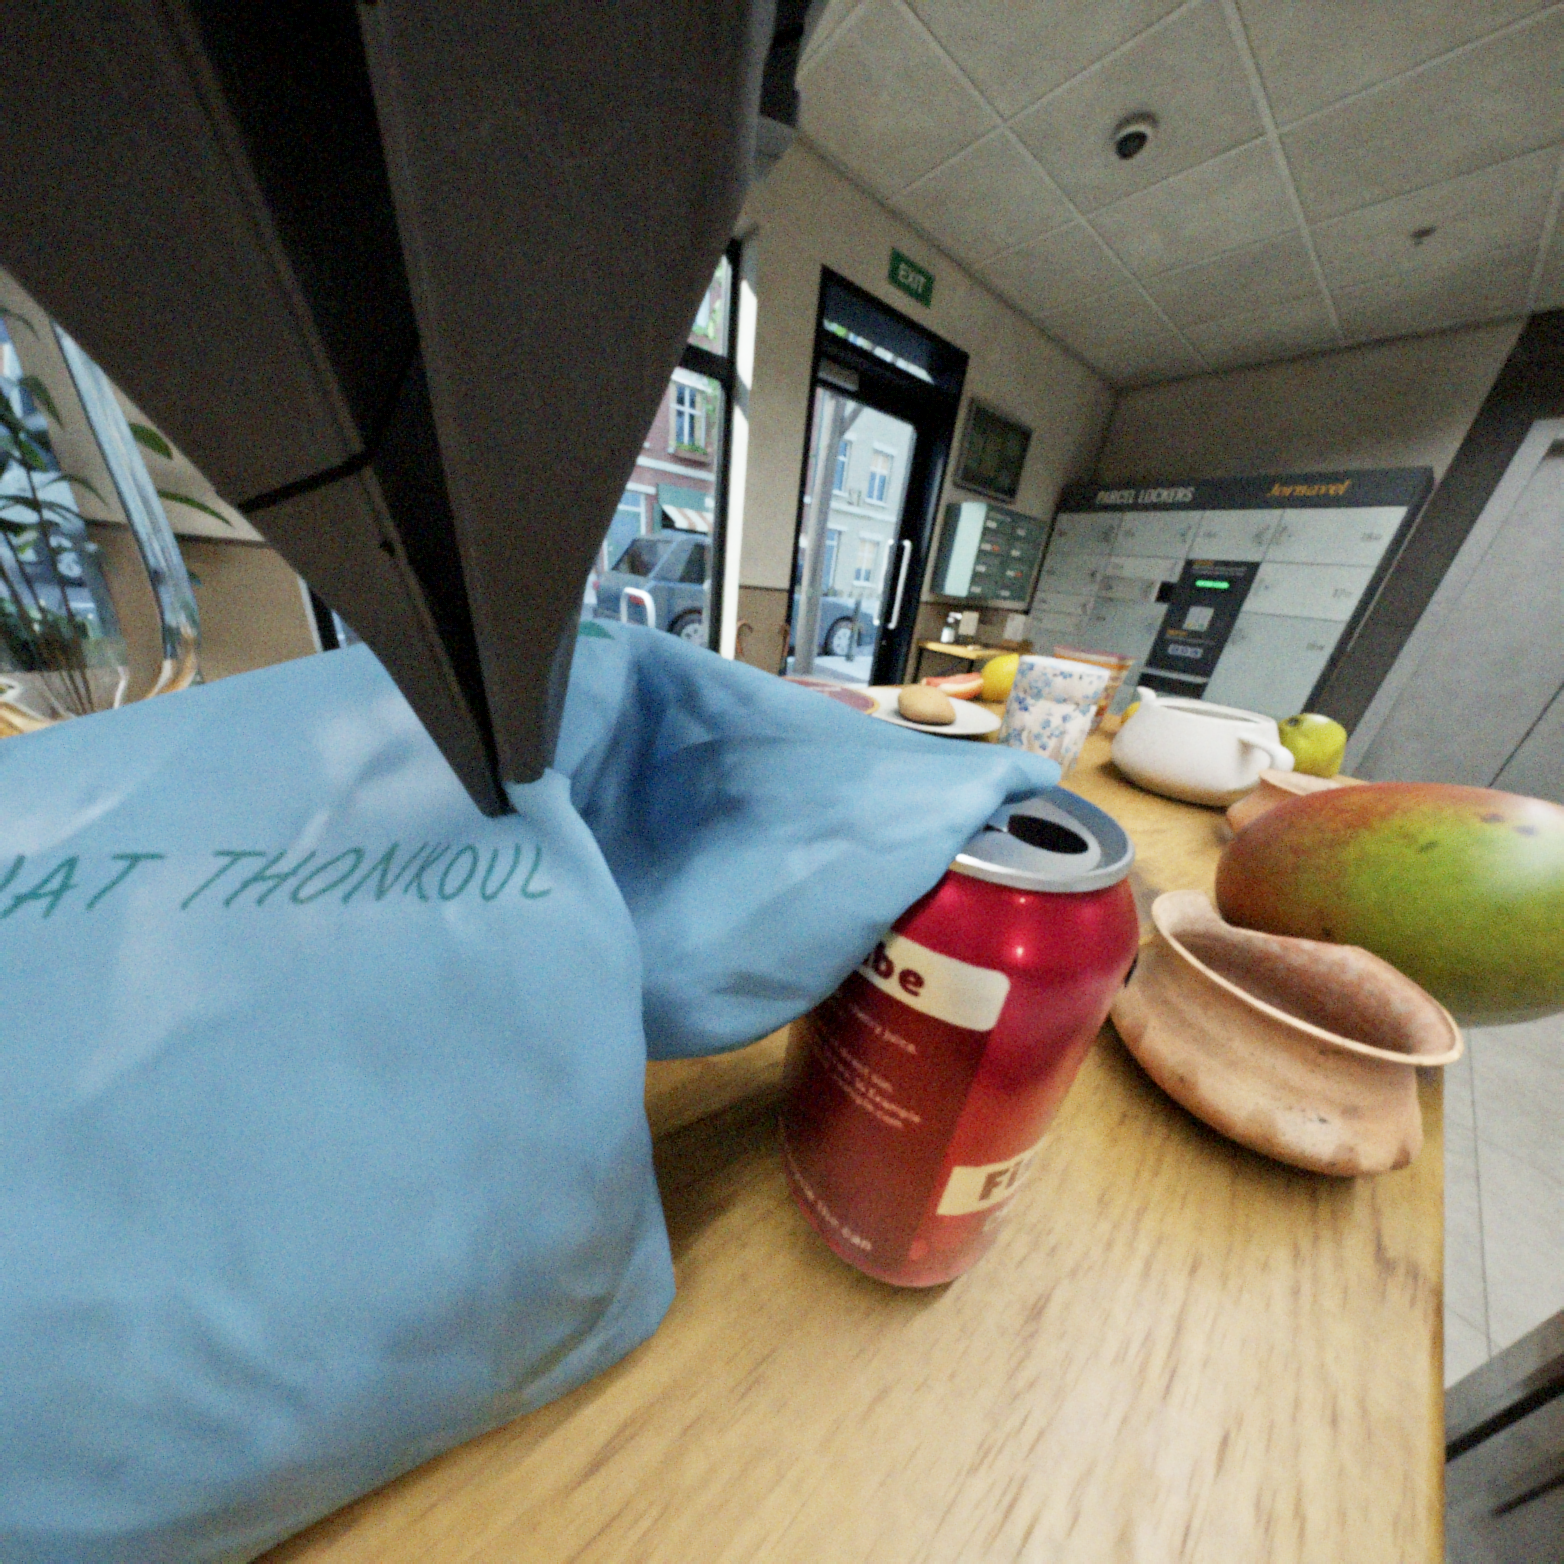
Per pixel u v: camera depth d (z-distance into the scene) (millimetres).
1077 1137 157
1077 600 3477
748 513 2169
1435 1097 186
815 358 2092
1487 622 2506
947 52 1431
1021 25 1342
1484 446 2372
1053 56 1410
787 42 57
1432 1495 99
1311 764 545
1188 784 429
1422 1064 126
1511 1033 1521
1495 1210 1032
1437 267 2022
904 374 2385
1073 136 1643
